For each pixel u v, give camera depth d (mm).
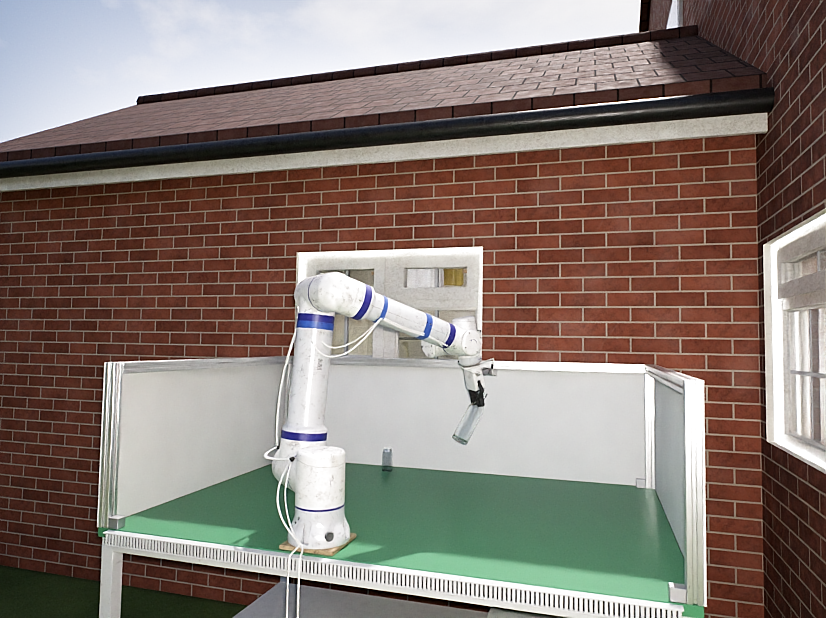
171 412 2374
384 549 1848
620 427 2776
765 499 2632
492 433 2947
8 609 3299
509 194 3100
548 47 4620
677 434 1950
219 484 2644
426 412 3051
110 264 3821
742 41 3025
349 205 3360
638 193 2915
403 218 3261
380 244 3291
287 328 3427
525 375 2917
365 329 5778
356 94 3997
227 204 3594
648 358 2857
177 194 3703
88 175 3661
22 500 3915
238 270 3544
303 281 2111
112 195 3850
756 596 2668
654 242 2881
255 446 2961
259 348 3472
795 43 2233
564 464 2839
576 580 1628
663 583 1617
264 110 3919
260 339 3474
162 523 2074
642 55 3732
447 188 3199
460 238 3162
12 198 4098
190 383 2486
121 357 3753
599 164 2977
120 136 3760
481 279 3197
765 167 2624
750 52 2872
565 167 3025
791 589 2288
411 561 1750
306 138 3115
